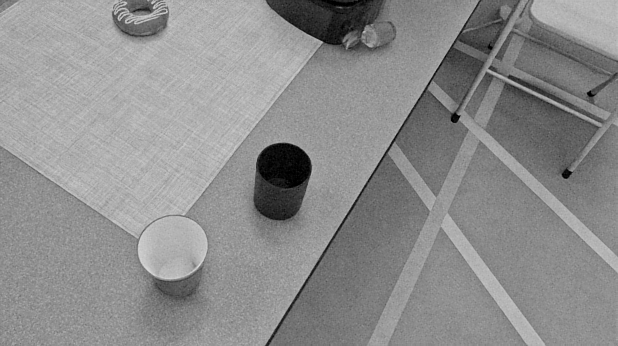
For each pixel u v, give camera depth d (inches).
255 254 31.14
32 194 31.29
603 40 64.00
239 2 42.25
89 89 35.79
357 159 35.72
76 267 29.34
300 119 36.88
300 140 35.93
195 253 29.20
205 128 35.37
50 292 28.44
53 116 34.28
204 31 40.07
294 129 36.36
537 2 66.11
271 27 41.16
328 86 38.84
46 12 38.97
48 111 34.44
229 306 29.31
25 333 27.19
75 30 38.42
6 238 29.69
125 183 32.43
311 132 36.41
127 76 36.81
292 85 38.44
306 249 31.74
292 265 31.08
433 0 45.64
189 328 28.40
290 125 36.49
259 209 32.41
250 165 34.35
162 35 39.28
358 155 35.91
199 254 28.66
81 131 33.98
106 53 37.64
